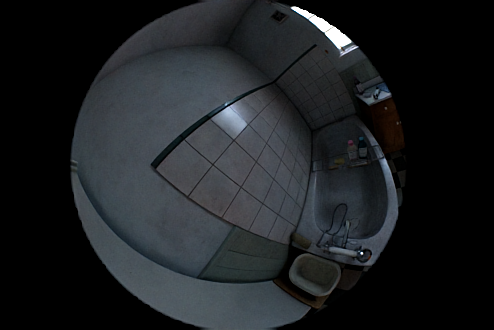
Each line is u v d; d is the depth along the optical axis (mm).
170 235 220
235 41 579
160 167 249
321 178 754
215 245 283
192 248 241
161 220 220
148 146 242
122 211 151
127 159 194
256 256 337
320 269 231
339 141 832
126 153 193
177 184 268
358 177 509
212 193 319
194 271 209
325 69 426
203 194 303
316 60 409
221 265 255
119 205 149
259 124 516
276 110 671
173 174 267
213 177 333
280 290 215
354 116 513
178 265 192
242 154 414
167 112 290
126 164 190
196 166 311
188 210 274
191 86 360
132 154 207
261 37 454
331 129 833
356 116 486
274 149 533
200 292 121
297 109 1004
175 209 254
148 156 239
